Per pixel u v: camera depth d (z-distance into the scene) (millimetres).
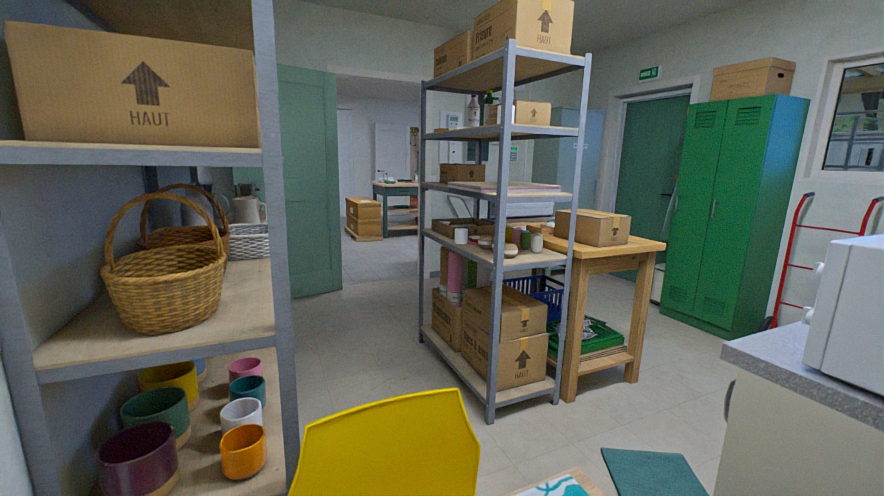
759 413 835
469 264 2570
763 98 2642
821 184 2741
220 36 1288
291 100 3283
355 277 4301
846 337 715
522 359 2054
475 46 1974
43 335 768
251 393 1133
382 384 2281
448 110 4046
